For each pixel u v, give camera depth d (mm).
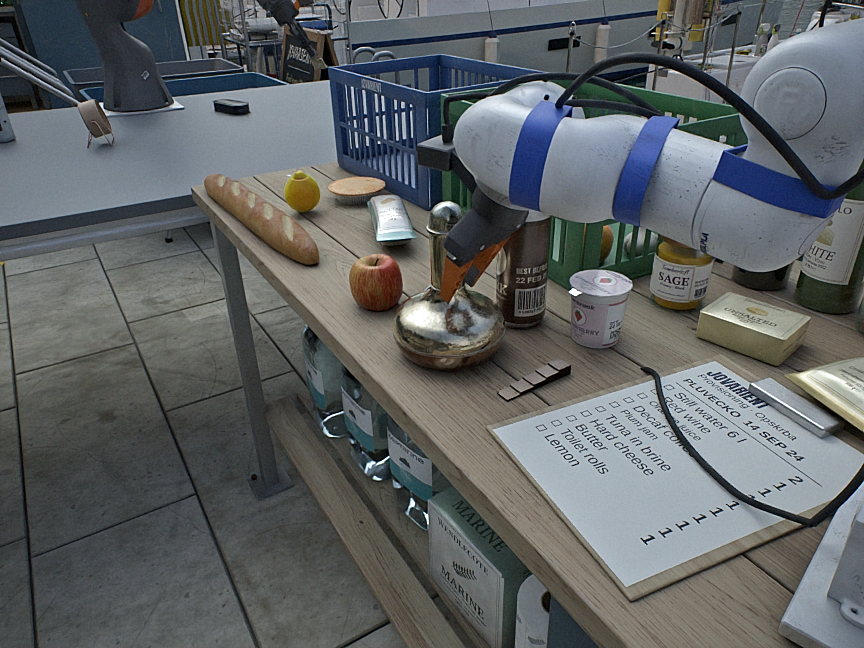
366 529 1356
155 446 1999
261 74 3767
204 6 5815
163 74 4271
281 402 1751
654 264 892
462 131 576
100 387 2285
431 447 679
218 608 1497
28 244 1441
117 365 2406
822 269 855
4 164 1801
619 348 814
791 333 762
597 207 511
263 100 2537
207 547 1651
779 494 588
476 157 570
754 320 788
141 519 1741
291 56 3934
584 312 794
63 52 4847
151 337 2578
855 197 801
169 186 1602
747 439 653
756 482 601
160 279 3046
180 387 2271
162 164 1775
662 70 5200
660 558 529
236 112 2311
